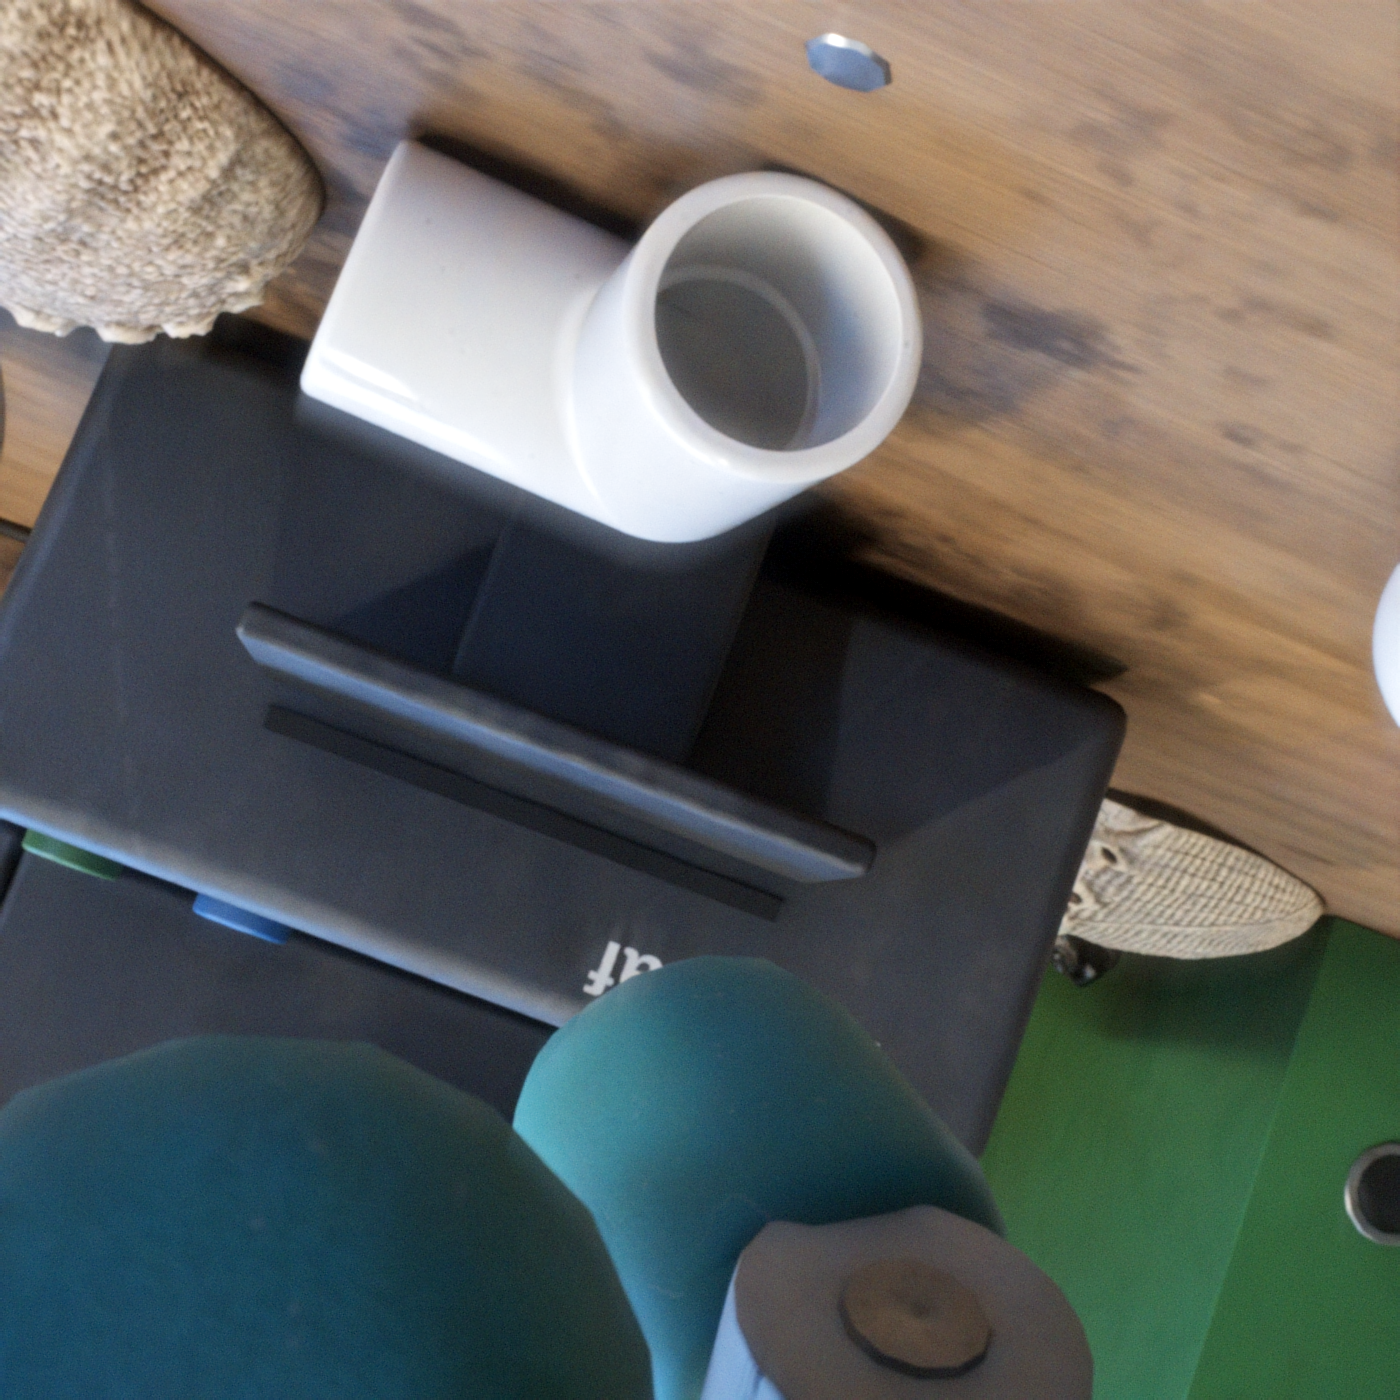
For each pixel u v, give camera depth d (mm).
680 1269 89
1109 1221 583
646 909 330
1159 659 339
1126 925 499
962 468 279
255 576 328
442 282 221
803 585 340
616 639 304
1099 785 343
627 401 205
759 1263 86
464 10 198
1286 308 196
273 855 323
